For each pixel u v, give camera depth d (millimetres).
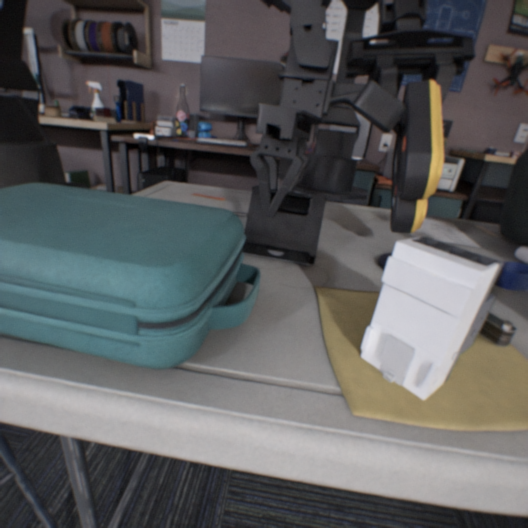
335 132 726
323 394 180
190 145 1711
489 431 167
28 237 170
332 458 157
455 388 192
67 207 220
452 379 200
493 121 2076
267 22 1998
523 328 271
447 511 822
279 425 161
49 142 437
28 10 2115
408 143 296
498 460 154
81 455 389
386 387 187
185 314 164
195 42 2090
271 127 296
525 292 343
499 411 177
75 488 409
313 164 737
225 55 2106
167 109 2299
